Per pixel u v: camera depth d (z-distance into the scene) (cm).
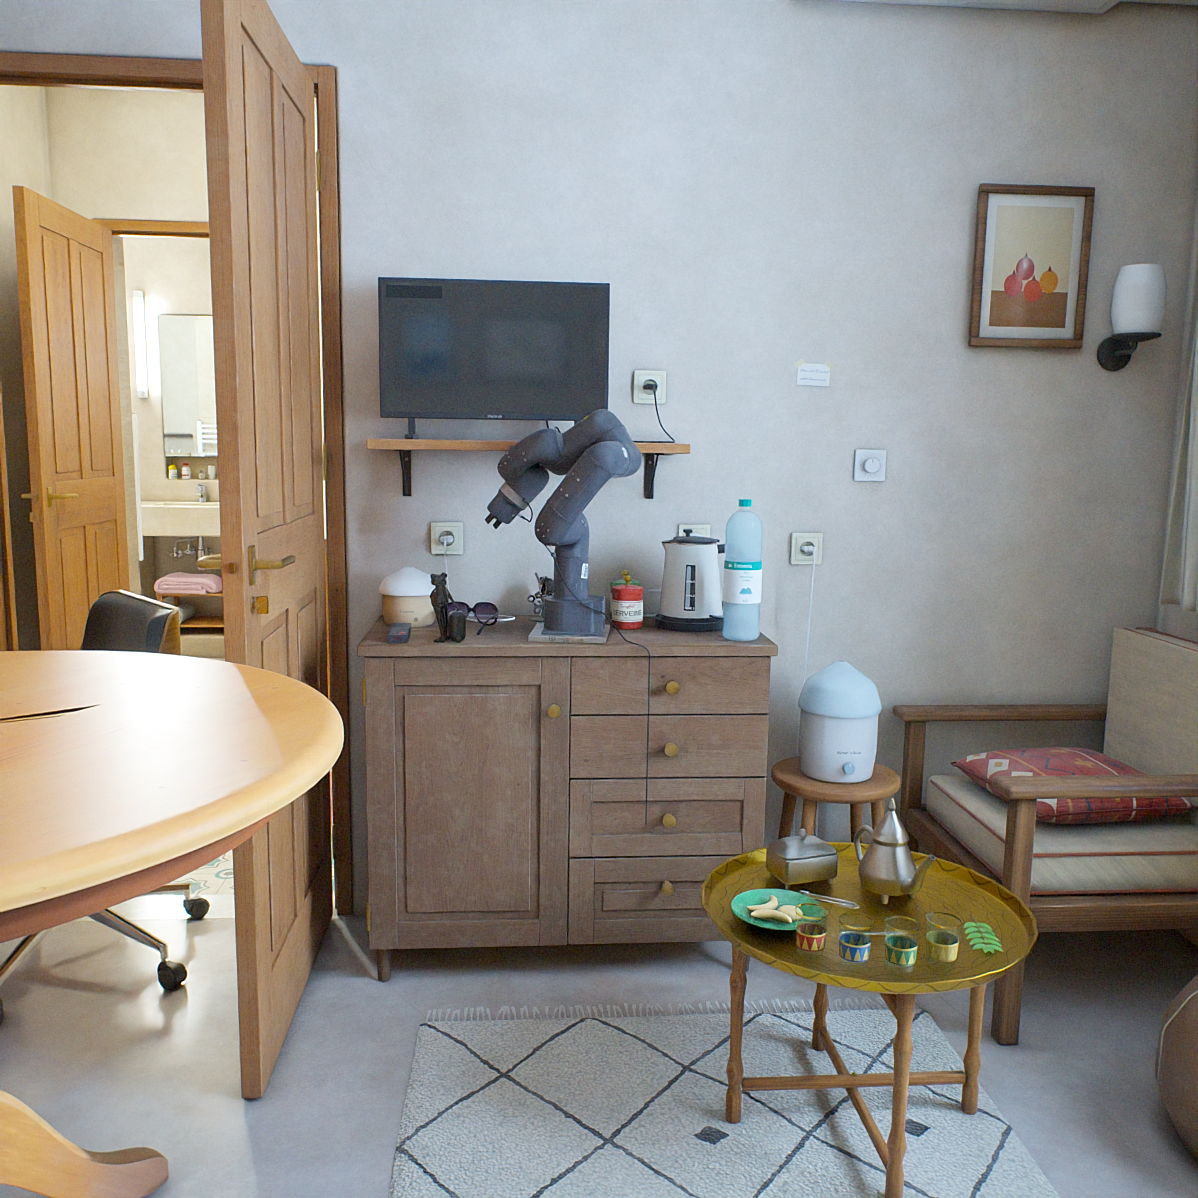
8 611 274.7
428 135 261.6
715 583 262.0
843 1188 185.5
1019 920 197.5
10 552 274.2
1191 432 247.2
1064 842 236.4
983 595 290.2
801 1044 229.1
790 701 290.3
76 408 416.0
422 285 254.4
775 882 213.3
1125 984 258.8
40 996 245.7
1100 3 263.4
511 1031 232.5
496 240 266.5
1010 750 270.2
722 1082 215.2
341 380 269.3
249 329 196.2
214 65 180.1
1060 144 274.0
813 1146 196.4
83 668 173.4
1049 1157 195.5
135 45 253.5
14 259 416.0
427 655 238.6
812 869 209.7
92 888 105.6
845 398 279.3
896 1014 179.5
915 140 271.0
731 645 243.9
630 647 241.9
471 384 258.7
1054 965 267.7
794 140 268.6
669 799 249.3
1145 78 273.2
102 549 441.1
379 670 239.4
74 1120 201.8
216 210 183.5
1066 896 234.8
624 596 260.5
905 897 207.2
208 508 603.5
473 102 261.3
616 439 237.5
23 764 123.2
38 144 436.5
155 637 246.6
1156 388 285.5
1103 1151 197.4
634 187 267.3
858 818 283.8
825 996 225.2
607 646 241.5
